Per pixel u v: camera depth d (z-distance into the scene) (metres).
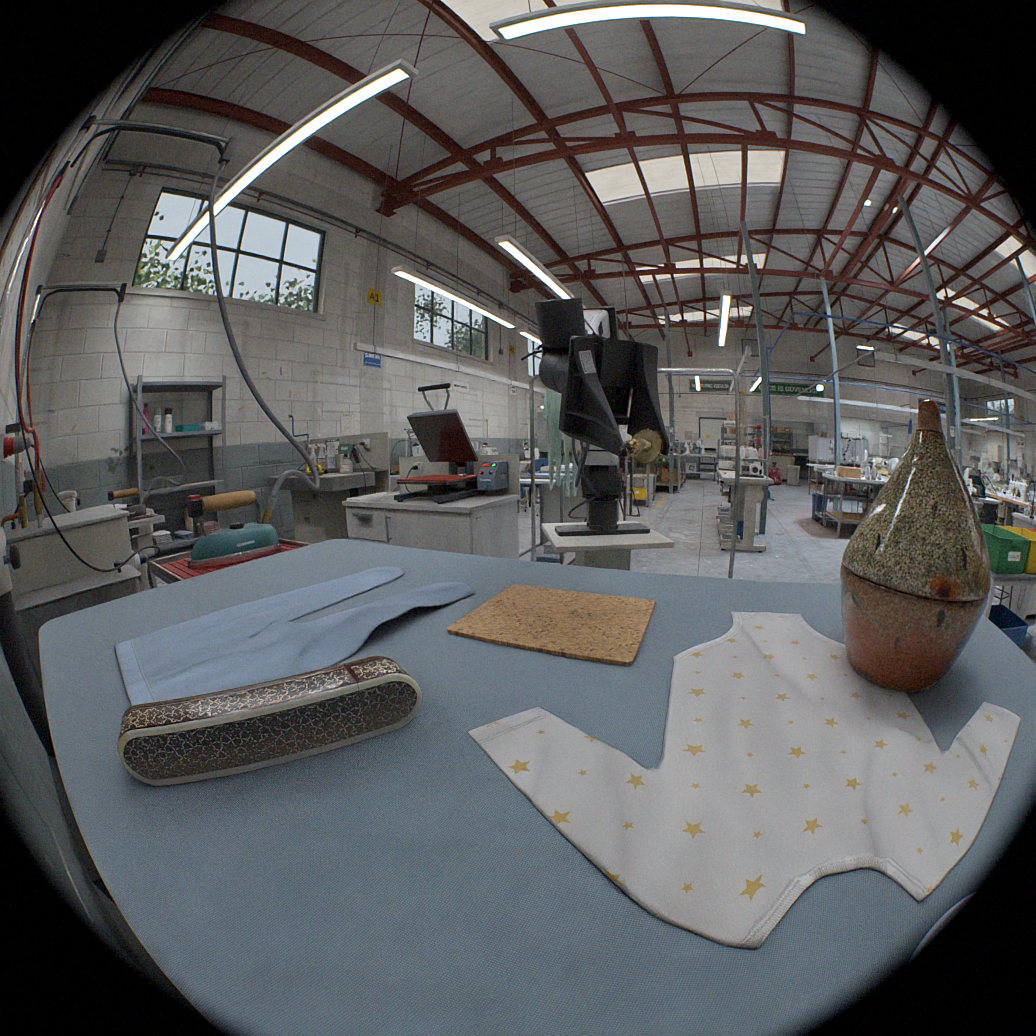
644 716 0.254
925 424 0.206
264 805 0.157
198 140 0.437
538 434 9.175
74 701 0.171
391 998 0.062
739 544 3.994
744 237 4.079
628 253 7.080
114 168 1.061
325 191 3.371
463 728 0.250
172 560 0.707
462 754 0.224
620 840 0.148
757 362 12.142
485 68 2.279
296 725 0.201
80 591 0.572
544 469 3.815
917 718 0.166
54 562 0.580
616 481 0.826
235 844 0.123
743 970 0.060
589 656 0.338
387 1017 0.051
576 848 0.150
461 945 0.095
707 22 1.181
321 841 0.143
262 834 0.137
